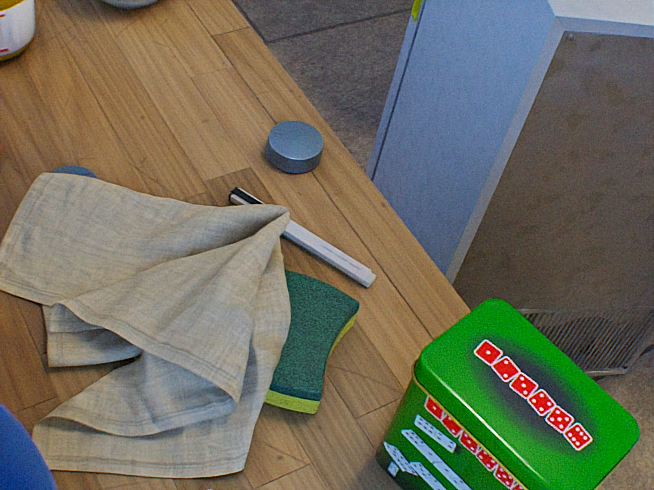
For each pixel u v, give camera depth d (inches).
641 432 66.79
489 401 18.79
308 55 88.55
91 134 28.33
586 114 45.83
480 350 19.59
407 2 96.89
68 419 22.05
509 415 18.64
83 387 22.75
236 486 21.73
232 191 27.19
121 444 21.88
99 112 29.00
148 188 27.29
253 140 29.24
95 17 32.01
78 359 22.84
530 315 64.50
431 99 57.80
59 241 25.21
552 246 54.54
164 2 33.11
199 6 33.26
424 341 25.31
